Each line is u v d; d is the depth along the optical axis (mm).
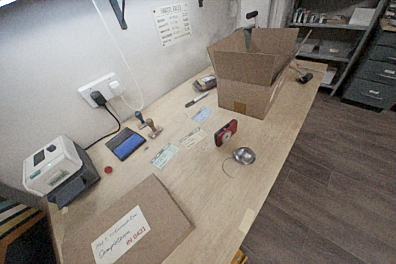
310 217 915
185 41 673
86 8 358
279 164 349
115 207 275
